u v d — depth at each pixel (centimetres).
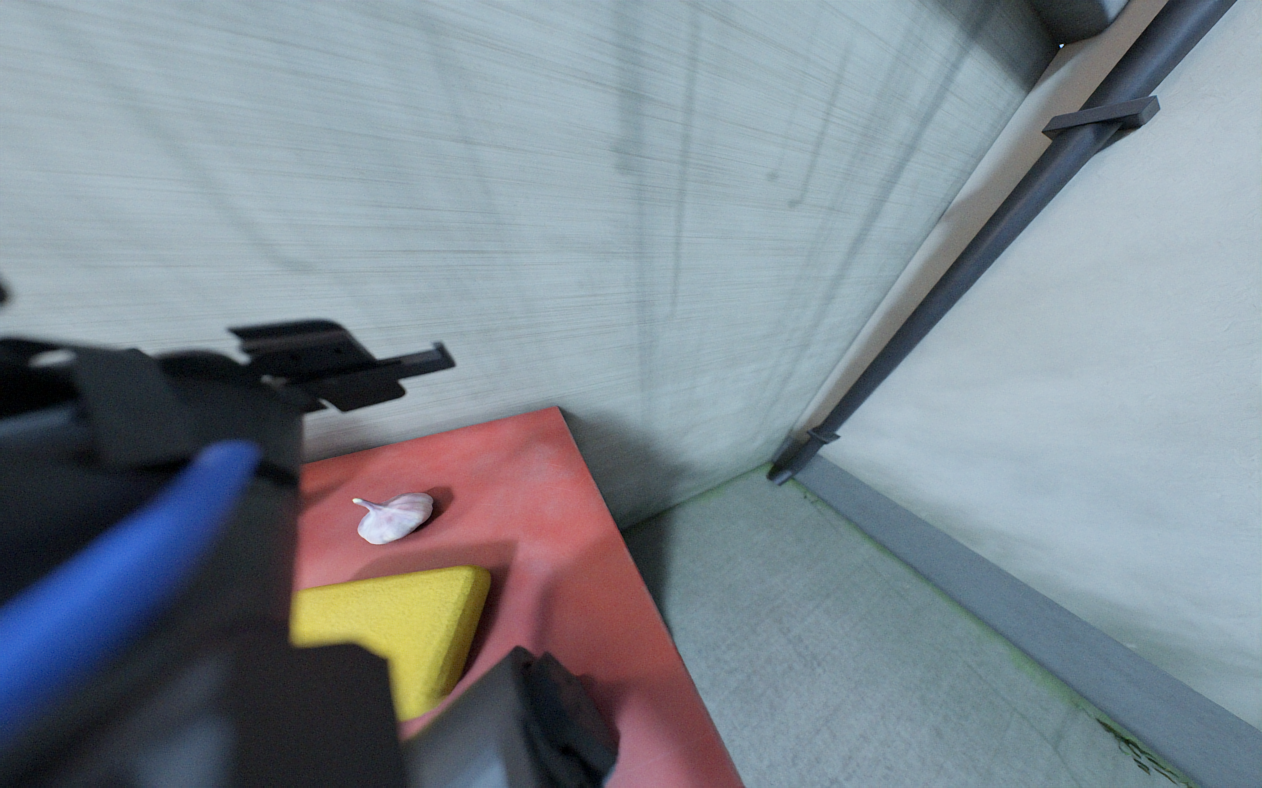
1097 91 41.2
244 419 7.9
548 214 28.5
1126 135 43.7
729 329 55.6
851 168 42.4
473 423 42.0
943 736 67.1
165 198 18.2
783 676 75.9
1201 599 53.1
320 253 23.0
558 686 11.3
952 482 81.4
